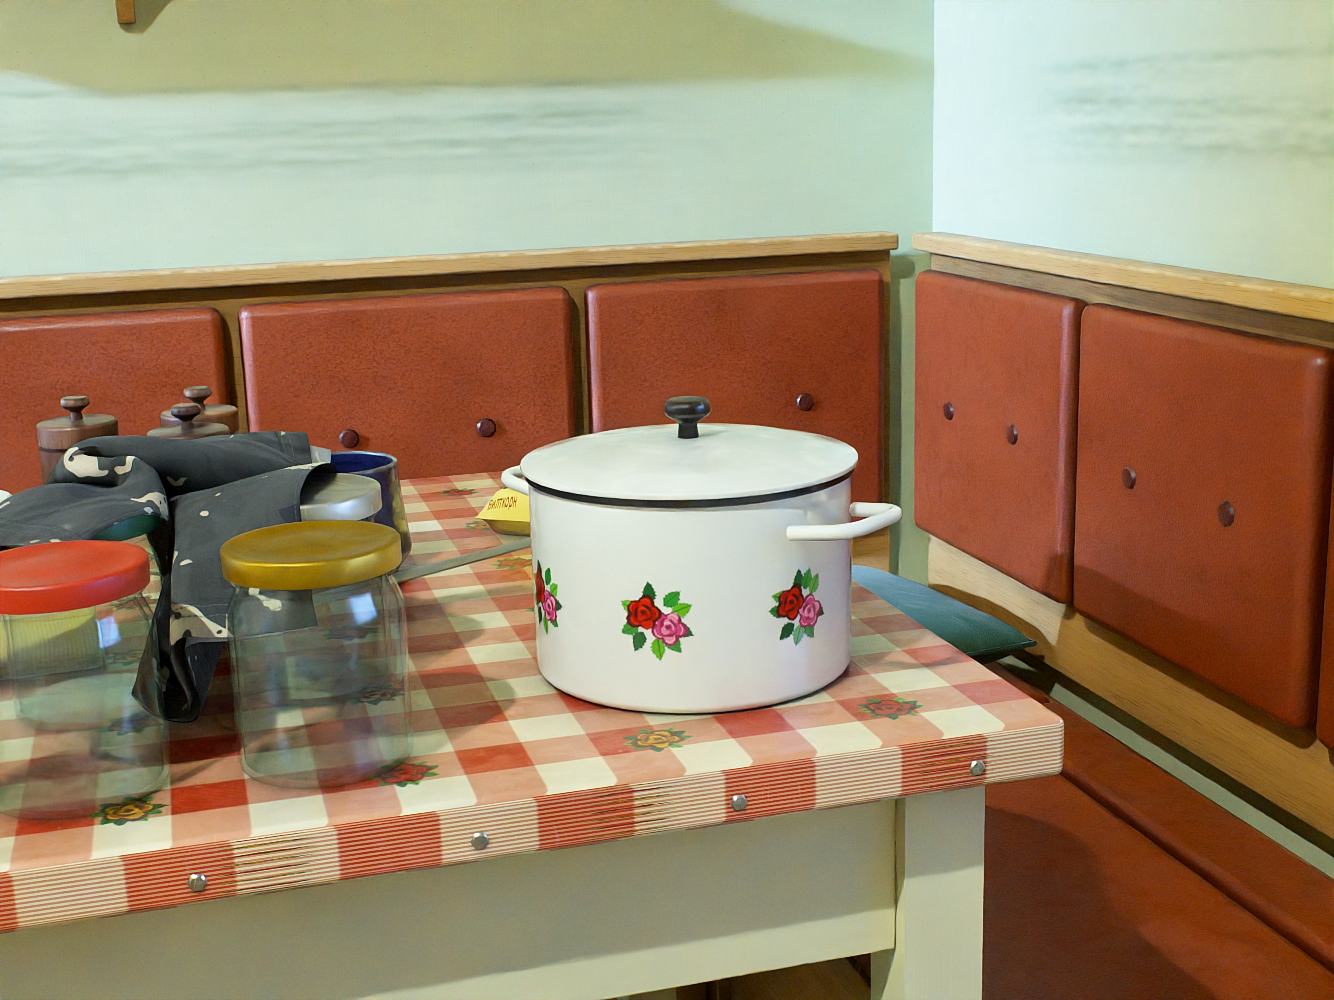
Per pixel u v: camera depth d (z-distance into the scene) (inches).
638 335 74.75
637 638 33.72
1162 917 48.87
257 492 34.39
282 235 72.09
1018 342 67.78
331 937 31.61
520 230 74.95
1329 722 51.10
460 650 38.51
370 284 72.20
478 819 30.24
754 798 31.74
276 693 35.97
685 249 74.85
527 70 73.55
